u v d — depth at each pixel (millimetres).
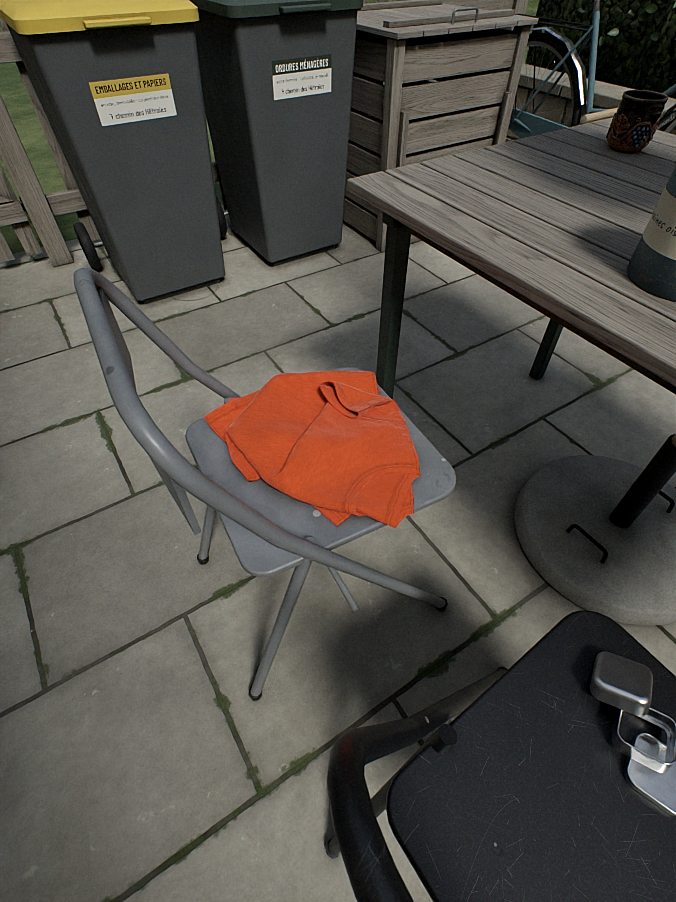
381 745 331
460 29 1773
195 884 787
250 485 770
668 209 574
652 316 591
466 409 1549
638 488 1066
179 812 850
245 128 1750
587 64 2977
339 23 1642
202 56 1792
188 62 1486
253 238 2173
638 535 1144
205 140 1658
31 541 1217
